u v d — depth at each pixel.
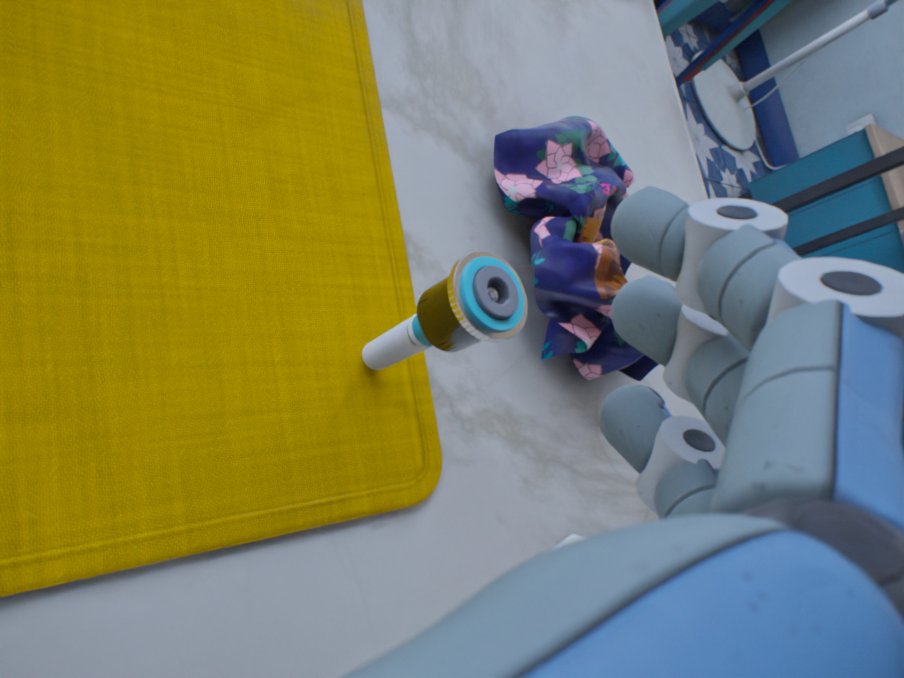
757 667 0.054
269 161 0.265
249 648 0.214
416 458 0.270
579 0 0.459
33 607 0.183
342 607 0.237
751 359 0.123
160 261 0.227
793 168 2.061
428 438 0.277
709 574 0.060
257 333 0.242
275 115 0.273
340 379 0.258
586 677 0.053
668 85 0.508
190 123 0.249
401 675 0.057
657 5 2.194
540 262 0.306
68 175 0.217
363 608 0.242
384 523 0.256
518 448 0.310
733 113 2.313
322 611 0.232
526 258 0.351
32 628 0.181
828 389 0.096
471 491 0.286
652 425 0.210
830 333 0.110
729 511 0.089
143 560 0.200
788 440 0.089
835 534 0.074
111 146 0.228
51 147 0.216
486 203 0.343
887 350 0.113
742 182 2.295
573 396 0.344
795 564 0.063
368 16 0.327
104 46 0.236
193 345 0.227
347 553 0.244
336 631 0.233
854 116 2.271
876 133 1.869
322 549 0.238
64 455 0.195
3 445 0.186
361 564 0.246
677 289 0.178
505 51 0.389
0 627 0.177
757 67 2.529
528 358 0.331
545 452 0.320
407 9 0.346
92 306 0.210
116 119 0.231
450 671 0.056
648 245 0.179
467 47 0.368
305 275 0.261
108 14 0.240
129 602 0.197
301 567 0.232
